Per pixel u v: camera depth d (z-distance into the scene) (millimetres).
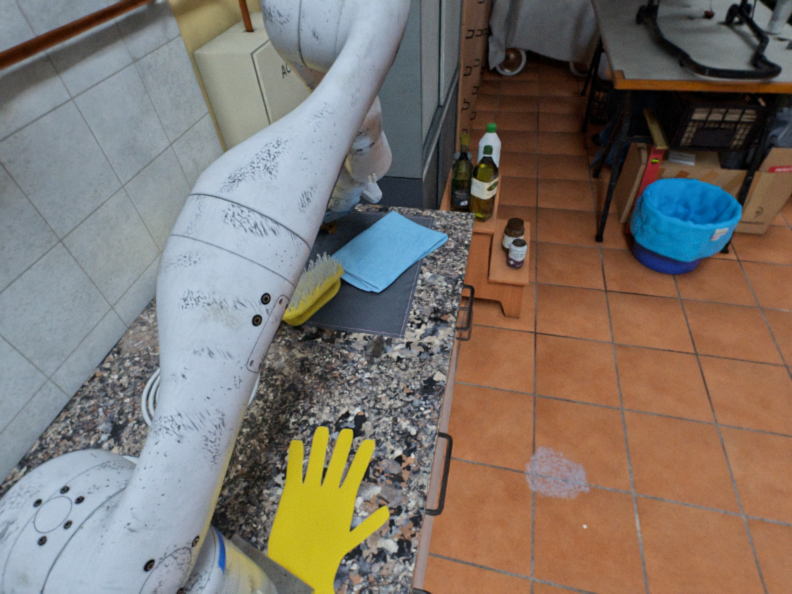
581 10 3328
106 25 696
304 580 517
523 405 1625
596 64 2849
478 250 1692
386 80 1191
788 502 1343
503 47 3586
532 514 1369
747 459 1439
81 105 671
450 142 2074
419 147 1310
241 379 285
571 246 2214
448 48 1630
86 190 697
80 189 687
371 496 581
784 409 1549
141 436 663
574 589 1228
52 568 234
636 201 2041
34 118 607
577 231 2291
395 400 677
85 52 667
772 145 1996
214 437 273
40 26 599
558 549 1297
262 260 281
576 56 3544
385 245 907
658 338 1792
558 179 2638
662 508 1355
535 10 3385
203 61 909
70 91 652
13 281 606
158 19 795
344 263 874
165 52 821
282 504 579
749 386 1619
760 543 1274
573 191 2540
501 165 2786
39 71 605
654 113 2133
